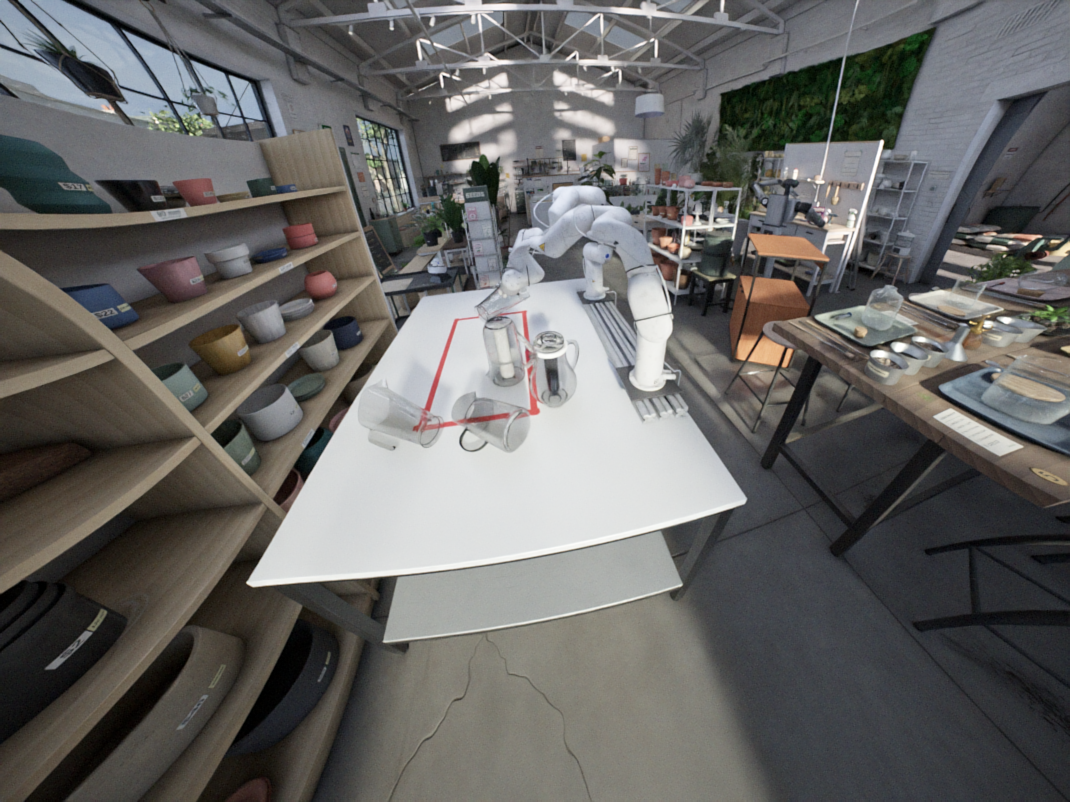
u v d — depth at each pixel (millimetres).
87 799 456
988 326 1050
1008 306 1288
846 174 3143
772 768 677
